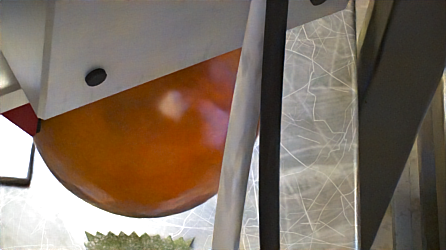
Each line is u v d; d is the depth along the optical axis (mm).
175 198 395
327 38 634
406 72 760
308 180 589
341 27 639
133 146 381
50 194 574
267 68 202
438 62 750
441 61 749
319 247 570
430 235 1183
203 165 391
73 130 385
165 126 381
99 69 335
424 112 798
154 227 569
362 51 803
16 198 571
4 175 572
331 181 590
